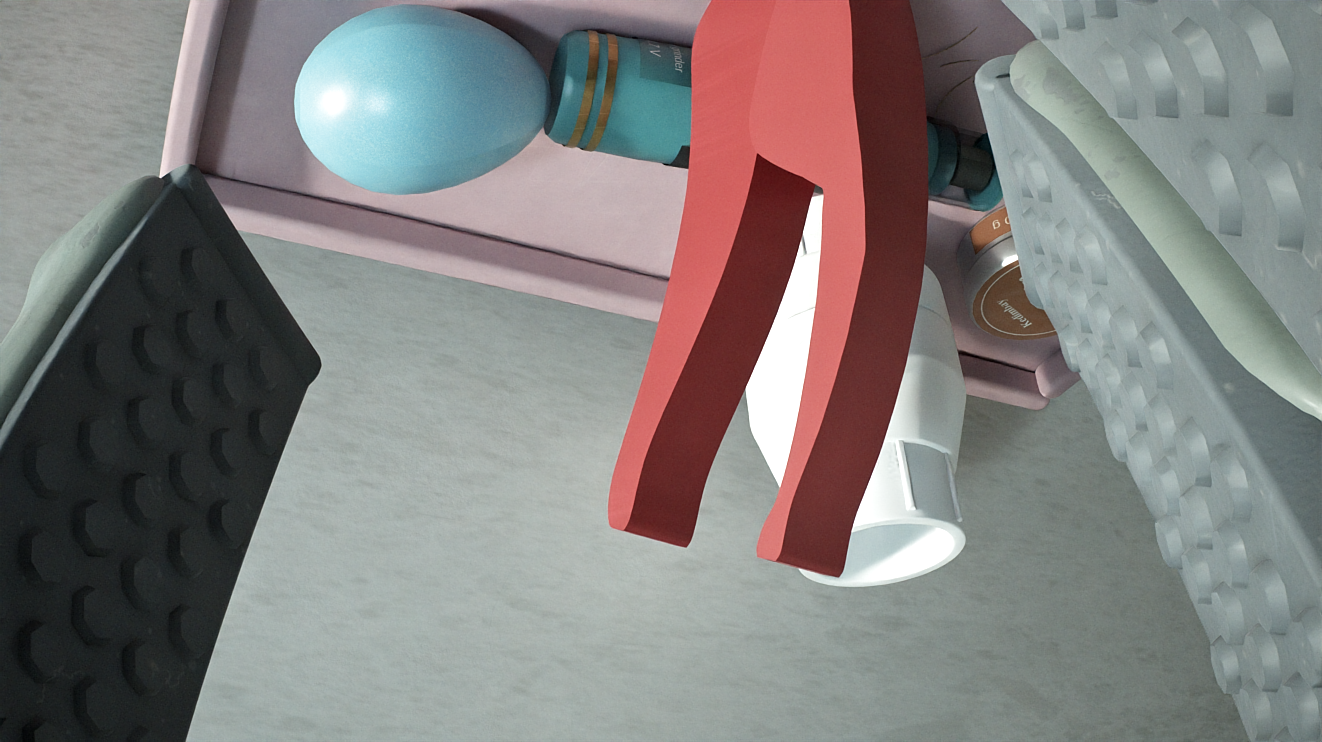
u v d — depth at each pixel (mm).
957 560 521
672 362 289
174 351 62
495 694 387
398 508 410
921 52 364
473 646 394
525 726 386
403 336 451
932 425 368
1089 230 51
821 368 243
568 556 431
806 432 241
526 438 452
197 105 339
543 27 347
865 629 475
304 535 387
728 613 449
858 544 400
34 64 433
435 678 380
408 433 428
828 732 439
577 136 338
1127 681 530
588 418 471
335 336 436
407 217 421
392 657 377
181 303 63
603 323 502
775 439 385
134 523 54
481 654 393
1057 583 543
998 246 425
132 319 58
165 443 58
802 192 297
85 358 53
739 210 286
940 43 360
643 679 417
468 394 450
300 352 75
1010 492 563
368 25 305
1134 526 596
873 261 245
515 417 455
